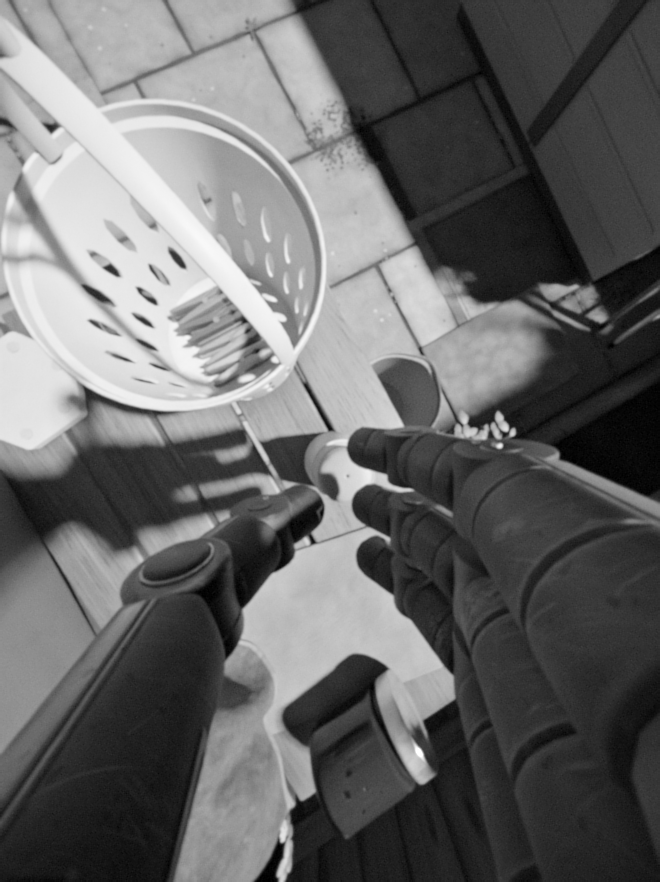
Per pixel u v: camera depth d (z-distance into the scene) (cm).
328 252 99.4
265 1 96.2
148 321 26.5
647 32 67.9
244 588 8.6
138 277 21.7
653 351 112.5
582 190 93.2
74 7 90.5
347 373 28.4
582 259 105.0
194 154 16.8
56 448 25.8
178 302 26.3
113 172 7.8
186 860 19.5
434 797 61.1
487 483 5.5
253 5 95.8
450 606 9.5
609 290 110.4
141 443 26.5
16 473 25.5
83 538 26.2
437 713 75.8
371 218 100.8
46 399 24.8
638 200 83.0
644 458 103.2
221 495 27.3
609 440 102.2
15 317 25.4
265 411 27.6
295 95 97.6
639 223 85.5
